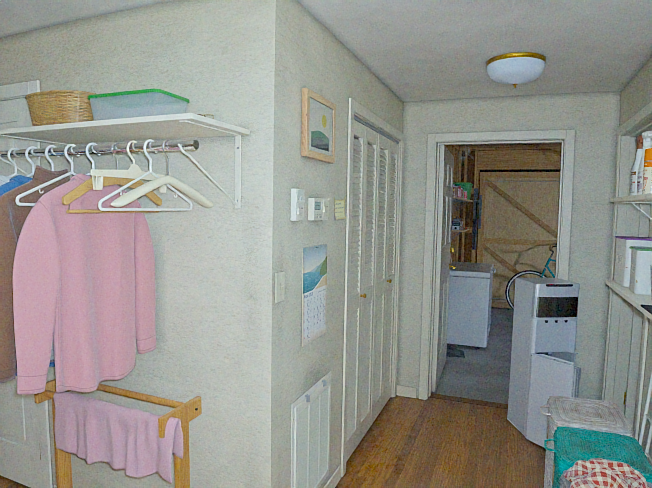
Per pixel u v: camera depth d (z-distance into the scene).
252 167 1.774
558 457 1.767
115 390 1.907
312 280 2.122
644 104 2.499
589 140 3.196
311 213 2.049
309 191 2.059
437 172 3.665
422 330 3.695
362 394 3.035
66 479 1.972
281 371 1.878
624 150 3.050
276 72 1.732
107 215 1.700
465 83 3.055
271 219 1.757
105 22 2.005
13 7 1.911
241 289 1.824
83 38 2.058
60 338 1.519
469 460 2.808
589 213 3.223
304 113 1.942
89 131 1.721
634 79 2.729
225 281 1.849
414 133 3.642
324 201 2.144
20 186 1.597
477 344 5.048
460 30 2.139
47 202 1.465
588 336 3.269
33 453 2.358
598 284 3.228
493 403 3.645
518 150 6.992
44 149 1.713
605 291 3.213
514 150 7.013
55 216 1.508
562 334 3.102
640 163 1.910
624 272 1.954
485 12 1.929
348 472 2.668
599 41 2.202
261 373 1.813
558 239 3.372
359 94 2.642
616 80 2.849
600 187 3.188
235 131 1.694
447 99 3.522
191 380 1.941
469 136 3.479
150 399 1.838
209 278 1.876
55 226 1.513
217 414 1.903
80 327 1.593
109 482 2.162
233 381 1.864
